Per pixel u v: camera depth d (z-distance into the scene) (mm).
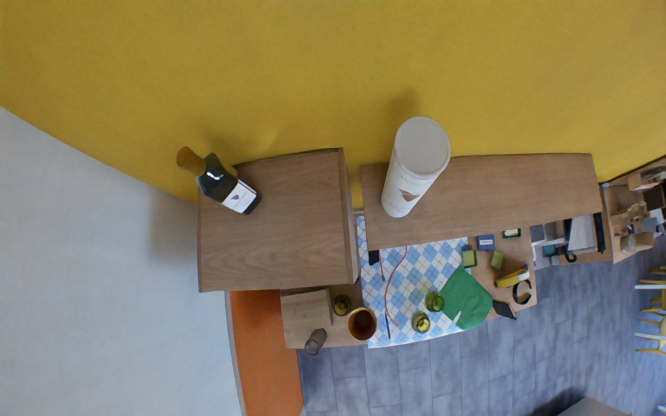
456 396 1951
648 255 2144
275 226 566
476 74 372
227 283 543
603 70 302
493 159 733
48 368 148
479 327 2058
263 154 573
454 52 324
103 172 393
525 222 701
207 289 540
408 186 437
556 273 2131
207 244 558
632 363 1887
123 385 353
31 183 168
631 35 197
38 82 112
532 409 1892
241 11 215
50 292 203
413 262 1263
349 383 1979
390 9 250
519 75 365
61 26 89
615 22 191
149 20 171
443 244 1278
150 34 188
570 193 720
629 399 1782
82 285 300
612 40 226
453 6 244
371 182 717
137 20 161
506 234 1285
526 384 1947
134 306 469
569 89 384
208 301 862
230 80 318
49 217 220
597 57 276
